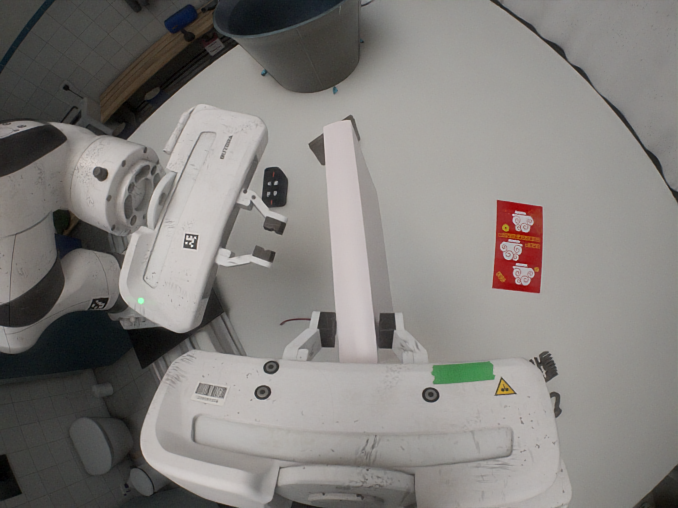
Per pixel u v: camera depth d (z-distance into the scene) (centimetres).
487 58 56.5
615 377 40.7
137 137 76.1
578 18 41.4
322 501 9.3
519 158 51.9
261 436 11.1
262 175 63.0
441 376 12.9
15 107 108.0
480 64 56.6
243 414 11.7
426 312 51.7
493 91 55.1
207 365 14.0
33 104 117.9
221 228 22.9
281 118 64.6
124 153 19.9
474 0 59.9
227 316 59.6
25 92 106.8
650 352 39.1
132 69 147.7
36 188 14.8
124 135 153.0
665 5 19.5
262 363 14.2
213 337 55.2
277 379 13.4
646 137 43.0
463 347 49.3
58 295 20.0
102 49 126.4
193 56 176.9
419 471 9.3
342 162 21.7
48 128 15.5
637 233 43.6
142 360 57.8
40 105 122.8
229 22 49.2
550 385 44.2
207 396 12.4
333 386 13.0
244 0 50.6
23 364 80.3
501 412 10.9
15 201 13.0
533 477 8.0
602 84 46.5
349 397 12.4
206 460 9.0
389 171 57.1
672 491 48.0
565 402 42.7
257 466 9.3
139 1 108.7
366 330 17.6
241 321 58.8
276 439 11.0
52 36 94.0
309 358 16.1
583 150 48.9
